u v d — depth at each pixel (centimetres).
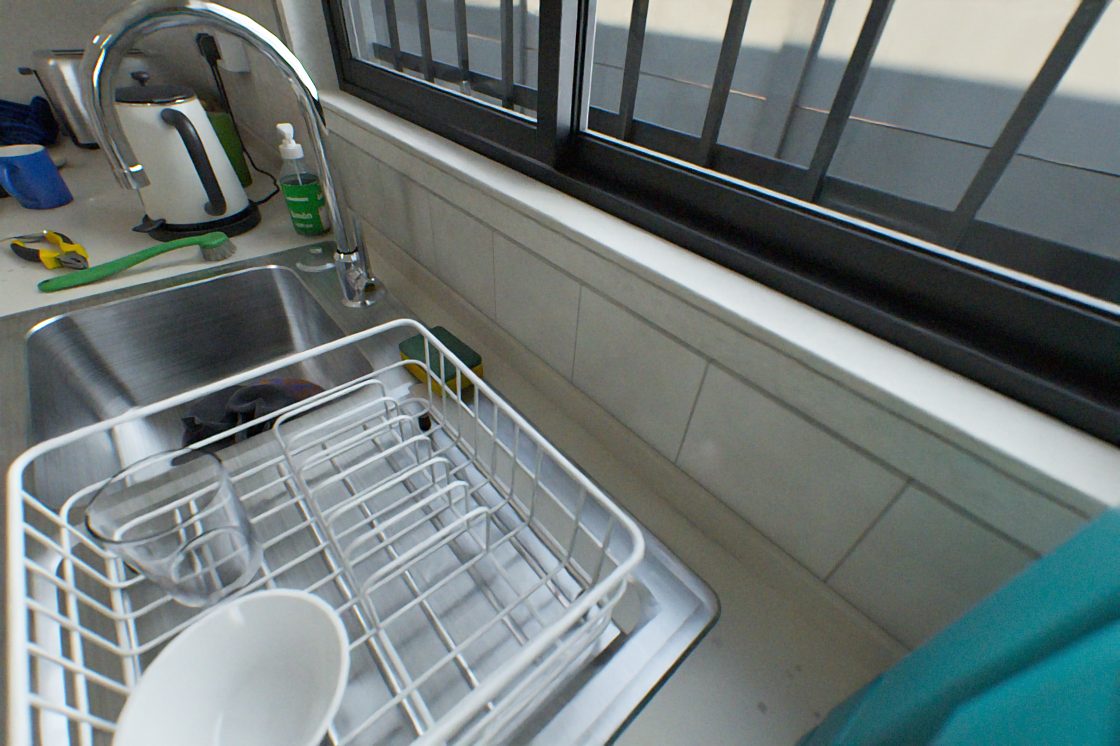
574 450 51.6
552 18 45.1
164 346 73.7
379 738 31.7
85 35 121.9
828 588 37.1
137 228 76.7
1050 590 14.8
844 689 35.3
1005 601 17.5
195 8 43.9
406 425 53.4
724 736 32.6
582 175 52.4
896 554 31.7
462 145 64.4
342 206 61.7
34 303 66.2
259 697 30.1
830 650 37.3
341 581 39.2
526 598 37.2
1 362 56.3
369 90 80.5
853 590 35.5
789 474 35.8
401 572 38.0
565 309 49.3
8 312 64.2
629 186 49.3
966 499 27.8
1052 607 13.9
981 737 11.9
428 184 63.0
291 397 70.7
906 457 29.5
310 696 30.2
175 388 77.4
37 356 60.5
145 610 34.5
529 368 58.2
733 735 32.7
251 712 29.5
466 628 37.3
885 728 18.9
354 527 40.6
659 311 40.4
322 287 73.6
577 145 52.5
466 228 58.3
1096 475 24.7
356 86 82.5
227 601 35.4
